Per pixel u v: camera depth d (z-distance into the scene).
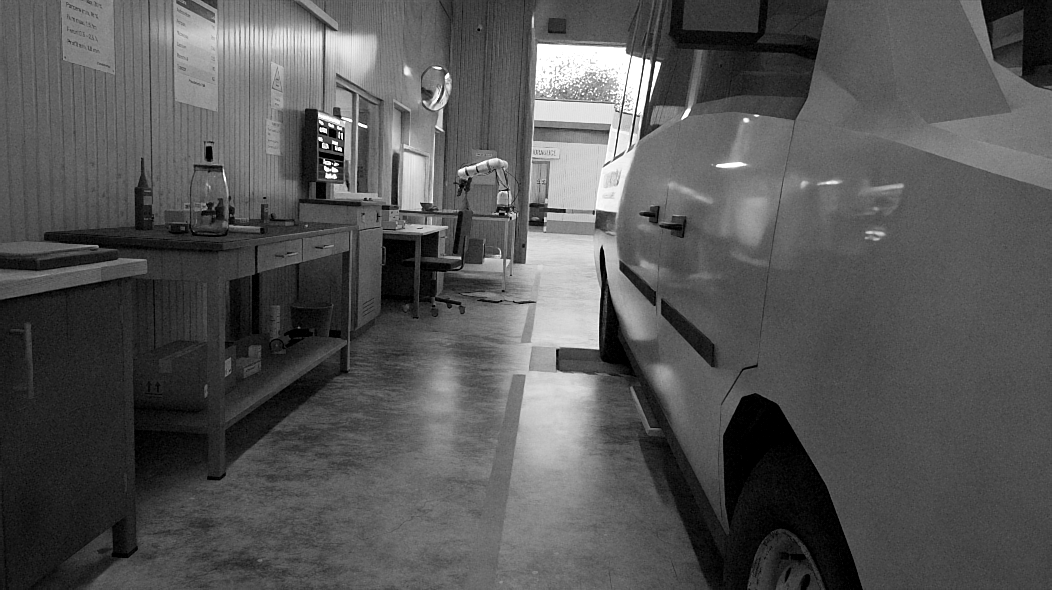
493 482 2.653
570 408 3.652
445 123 11.097
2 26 2.211
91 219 2.694
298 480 2.577
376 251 5.356
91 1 2.616
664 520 2.413
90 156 2.667
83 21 2.579
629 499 2.569
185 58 3.294
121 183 2.868
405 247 6.871
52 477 1.656
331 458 2.803
